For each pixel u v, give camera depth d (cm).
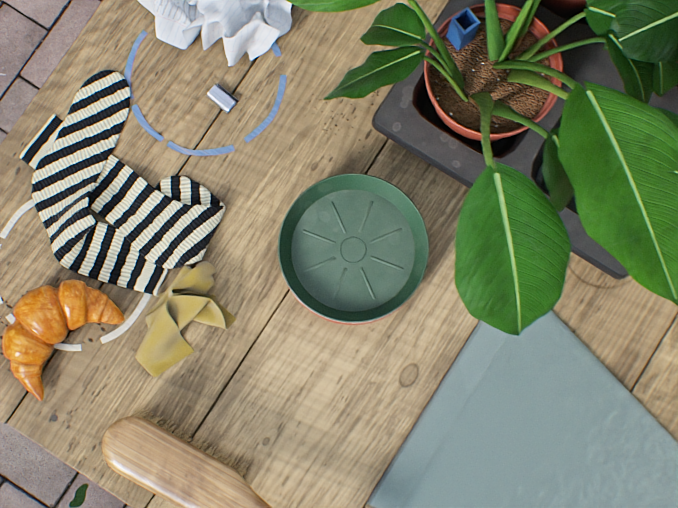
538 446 113.8
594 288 116.7
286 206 118.0
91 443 114.0
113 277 116.3
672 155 83.5
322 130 119.3
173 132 119.2
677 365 115.5
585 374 115.0
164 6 117.9
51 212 117.3
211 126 119.4
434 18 121.3
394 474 113.3
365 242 114.3
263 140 119.1
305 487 113.4
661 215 82.1
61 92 119.9
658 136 83.7
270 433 114.2
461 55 110.6
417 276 112.4
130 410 114.6
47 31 204.8
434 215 117.9
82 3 205.3
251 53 120.3
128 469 107.5
